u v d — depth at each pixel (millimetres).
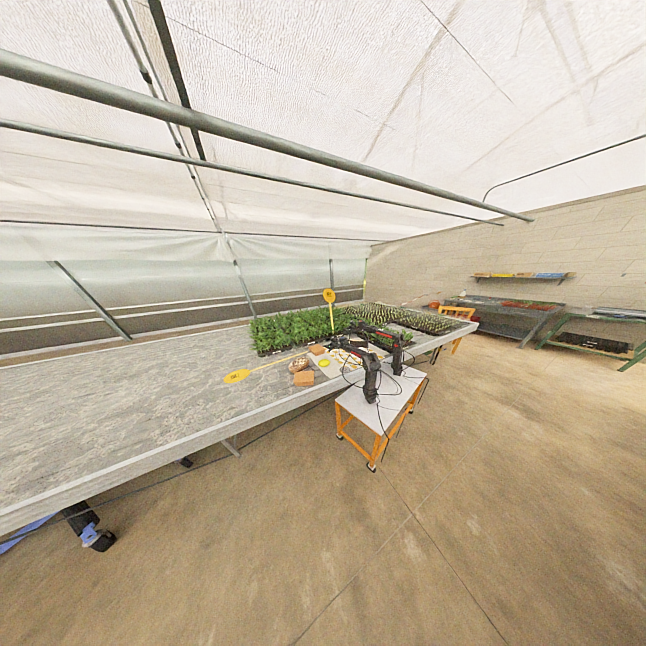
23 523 522
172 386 1039
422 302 4318
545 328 2612
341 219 2656
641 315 1712
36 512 525
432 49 618
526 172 1492
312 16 520
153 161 1118
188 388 1022
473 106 846
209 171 1284
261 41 575
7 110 762
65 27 512
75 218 2094
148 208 1890
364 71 671
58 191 1449
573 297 2294
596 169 1509
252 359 1321
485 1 509
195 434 697
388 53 621
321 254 4566
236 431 790
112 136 914
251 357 1359
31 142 935
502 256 2764
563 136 1085
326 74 680
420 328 1689
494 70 696
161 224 2479
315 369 1148
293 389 963
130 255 2888
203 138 973
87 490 572
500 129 1001
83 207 1789
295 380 964
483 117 914
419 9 521
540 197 2126
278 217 2431
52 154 1035
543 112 902
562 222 2178
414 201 2062
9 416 862
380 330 1122
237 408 845
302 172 1341
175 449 669
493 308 2619
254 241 3630
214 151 1079
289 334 1571
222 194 1657
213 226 2644
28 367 1361
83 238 2576
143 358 1423
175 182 1377
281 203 1920
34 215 1944
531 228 2412
